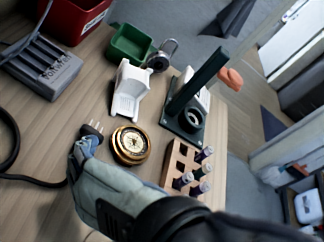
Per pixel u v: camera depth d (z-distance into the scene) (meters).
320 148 1.522
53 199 0.245
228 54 0.329
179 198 0.135
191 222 0.127
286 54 3.356
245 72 3.205
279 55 3.518
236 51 1.247
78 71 0.351
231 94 2.568
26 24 0.352
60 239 0.226
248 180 1.922
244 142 2.198
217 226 0.111
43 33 0.365
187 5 1.124
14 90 0.283
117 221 0.147
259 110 2.794
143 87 0.367
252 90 3.000
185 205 0.128
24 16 0.359
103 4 0.375
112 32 0.476
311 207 1.739
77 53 0.387
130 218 0.141
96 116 0.343
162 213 0.123
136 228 0.126
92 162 0.170
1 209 0.207
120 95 0.374
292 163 1.697
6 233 0.199
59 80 0.301
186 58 1.350
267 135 2.561
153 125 0.400
